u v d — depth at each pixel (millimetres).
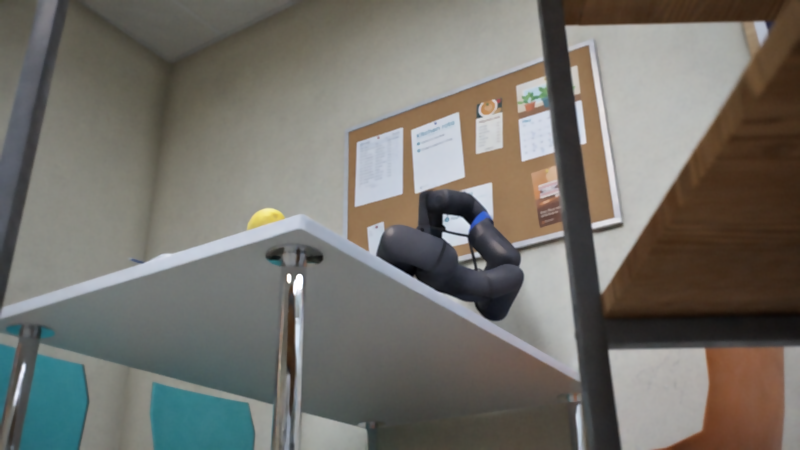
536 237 2402
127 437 3123
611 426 636
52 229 3119
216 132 3532
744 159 426
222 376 1848
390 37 3122
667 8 819
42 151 3168
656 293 622
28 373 1452
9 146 767
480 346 1642
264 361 1730
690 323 672
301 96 3294
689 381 2019
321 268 1231
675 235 518
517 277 1950
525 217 2455
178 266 1216
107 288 1301
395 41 3097
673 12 825
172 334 1539
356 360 1732
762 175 443
